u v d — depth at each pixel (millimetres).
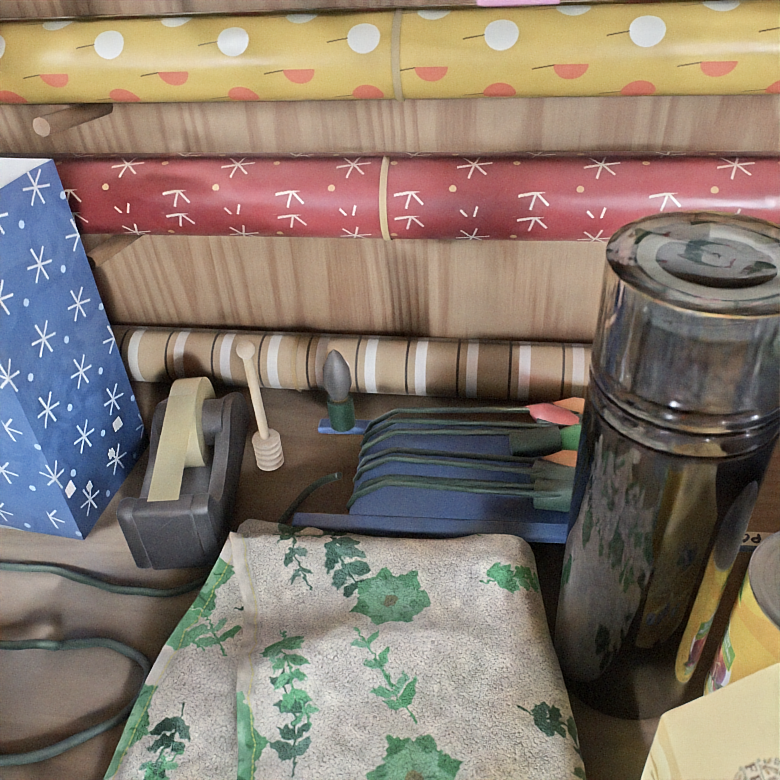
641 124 491
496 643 387
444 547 440
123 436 550
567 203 473
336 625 405
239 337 614
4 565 492
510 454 509
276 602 431
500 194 478
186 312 640
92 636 451
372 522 466
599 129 497
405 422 506
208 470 527
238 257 598
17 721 411
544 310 588
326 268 593
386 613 412
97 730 399
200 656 406
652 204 466
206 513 456
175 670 401
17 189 422
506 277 575
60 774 387
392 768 348
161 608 464
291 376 603
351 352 594
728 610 441
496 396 587
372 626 401
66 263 471
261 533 450
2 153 544
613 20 418
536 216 480
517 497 477
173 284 624
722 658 371
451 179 483
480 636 390
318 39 442
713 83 426
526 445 482
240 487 543
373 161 497
